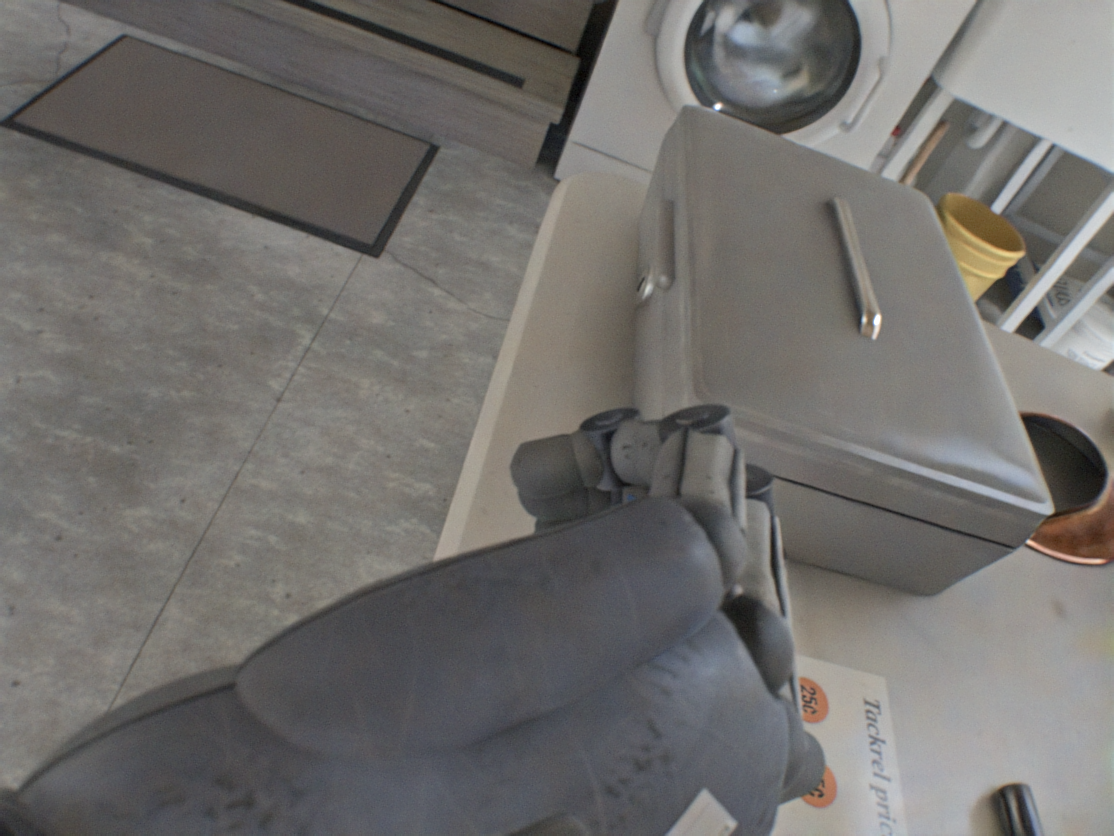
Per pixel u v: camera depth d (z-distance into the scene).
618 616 0.105
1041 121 1.659
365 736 0.092
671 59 1.650
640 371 0.403
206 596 1.051
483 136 1.911
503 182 1.881
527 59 1.922
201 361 1.291
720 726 0.112
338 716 0.092
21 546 1.013
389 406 1.351
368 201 1.664
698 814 0.111
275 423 1.259
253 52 1.853
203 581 1.062
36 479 1.077
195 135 1.635
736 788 0.116
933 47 1.588
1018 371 0.556
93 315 1.282
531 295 0.445
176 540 1.087
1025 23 1.529
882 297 0.391
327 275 1.505
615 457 0.161
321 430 1.278
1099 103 1.606
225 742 0.089
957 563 0.360
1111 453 0.528
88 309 1.287
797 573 0.374
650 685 0.109
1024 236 2.455
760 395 0.314
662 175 0.463
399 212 1.681
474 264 1.656
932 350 0.374
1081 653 0.397
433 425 1.354
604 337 0.439
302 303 1.440
